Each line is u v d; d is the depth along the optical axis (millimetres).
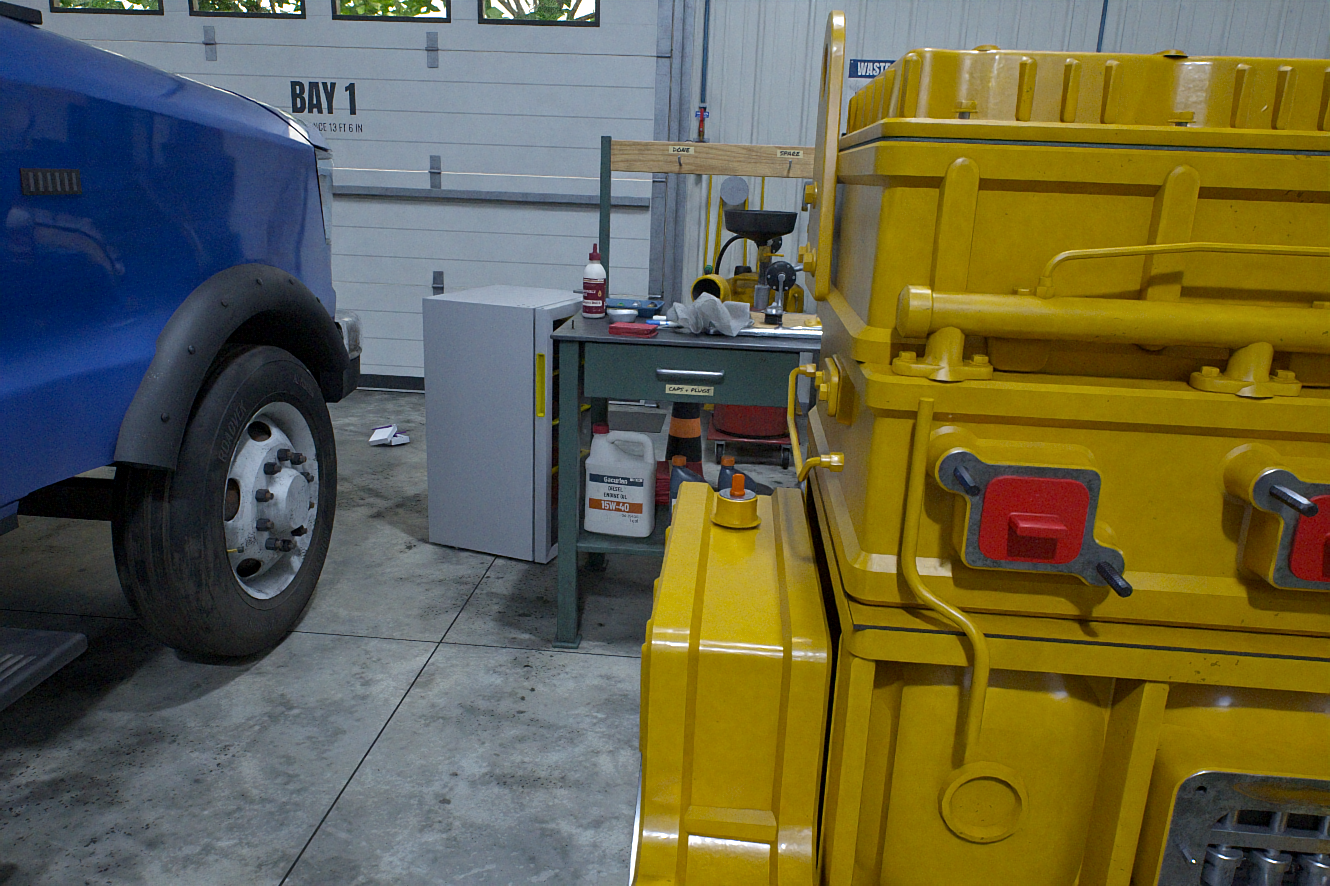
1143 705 659
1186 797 647
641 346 2402
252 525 2385
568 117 5052
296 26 5050
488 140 5120
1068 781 703
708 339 2417
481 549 3246
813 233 1000
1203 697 685
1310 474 621
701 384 2414
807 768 742
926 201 663
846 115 4983
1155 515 658
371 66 5071
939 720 694
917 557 681
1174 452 645
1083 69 657
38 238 1702
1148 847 680
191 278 2155
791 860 742
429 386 3163
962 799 707
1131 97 658
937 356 641
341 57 5072
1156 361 667
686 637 730
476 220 5239
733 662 734
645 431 4890
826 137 926
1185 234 643
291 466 2570
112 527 2149
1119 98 653
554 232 5219
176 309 2101
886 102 724
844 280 865
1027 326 628
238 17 5062
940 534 675
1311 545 617
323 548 2806
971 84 670
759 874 744
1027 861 717
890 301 682
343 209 5286
